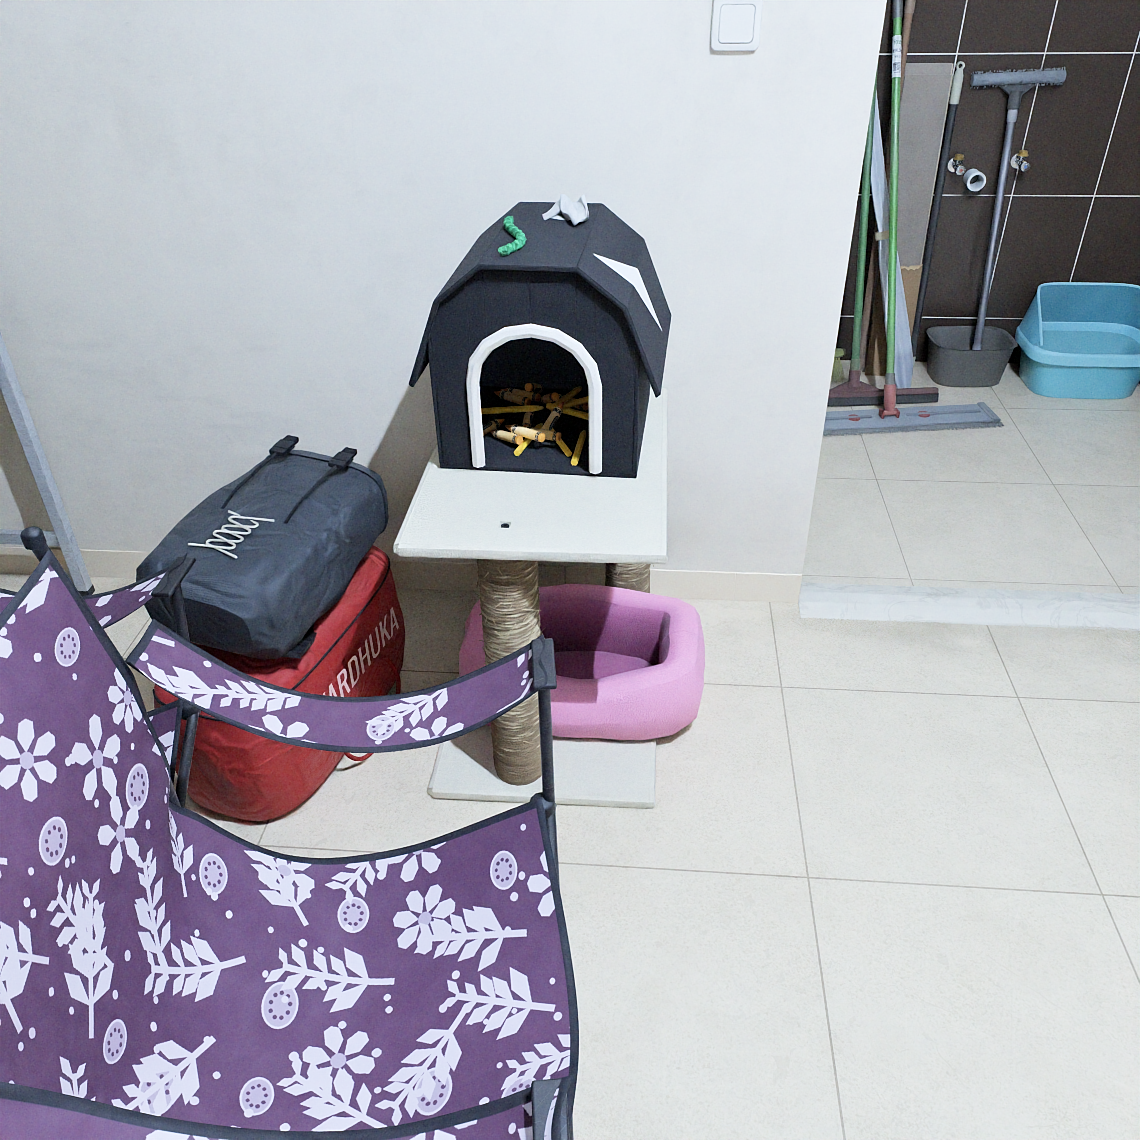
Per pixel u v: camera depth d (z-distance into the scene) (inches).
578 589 79.08
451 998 46.40
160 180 73.02
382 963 48.35
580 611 78.60
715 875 65.56
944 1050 55.54
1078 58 112.26
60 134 71.71
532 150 69.60
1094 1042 55.78
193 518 66.04
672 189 70.32
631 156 69.28
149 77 68.96
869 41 64.00
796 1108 53.05
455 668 83.32
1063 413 120.78
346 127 69.77
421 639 86.60
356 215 73.28
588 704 72.41
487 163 70.37
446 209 72.47
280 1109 42.07
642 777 71.68
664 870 65.96
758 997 58.36
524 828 49.50
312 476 70.68
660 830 68.74
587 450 67.58
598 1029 56.89
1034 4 109.63
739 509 85.06
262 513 65.80
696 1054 55.58
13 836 35.96
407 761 74.56
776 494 83.90
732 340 76.39
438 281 75.66
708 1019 57.28
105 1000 39.13
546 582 91.11
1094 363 120.05
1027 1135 51.72
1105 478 107.66
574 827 69.08
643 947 61.22
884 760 73.84
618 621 78.58
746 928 62.21
